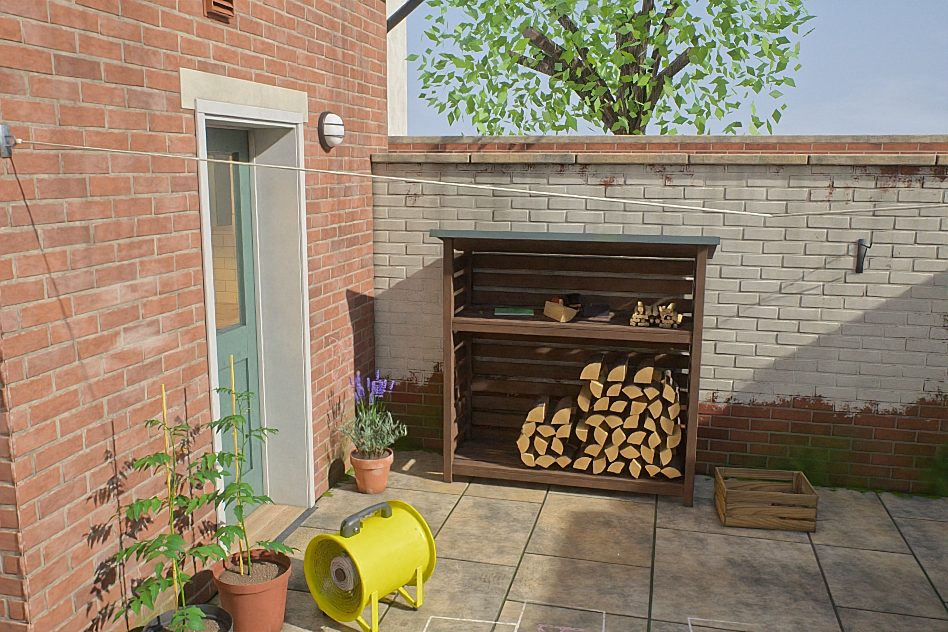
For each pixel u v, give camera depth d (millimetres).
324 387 4580
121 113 2801
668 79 6669
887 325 4569
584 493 4663
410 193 5095
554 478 4646
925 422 4608
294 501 4448
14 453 2409
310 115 4232
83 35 2607
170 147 3078
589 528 4216
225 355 4024
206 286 3338
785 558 3906
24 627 2512
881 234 4493
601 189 4814
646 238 4213
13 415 2401
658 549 3989
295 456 4398
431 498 4581
